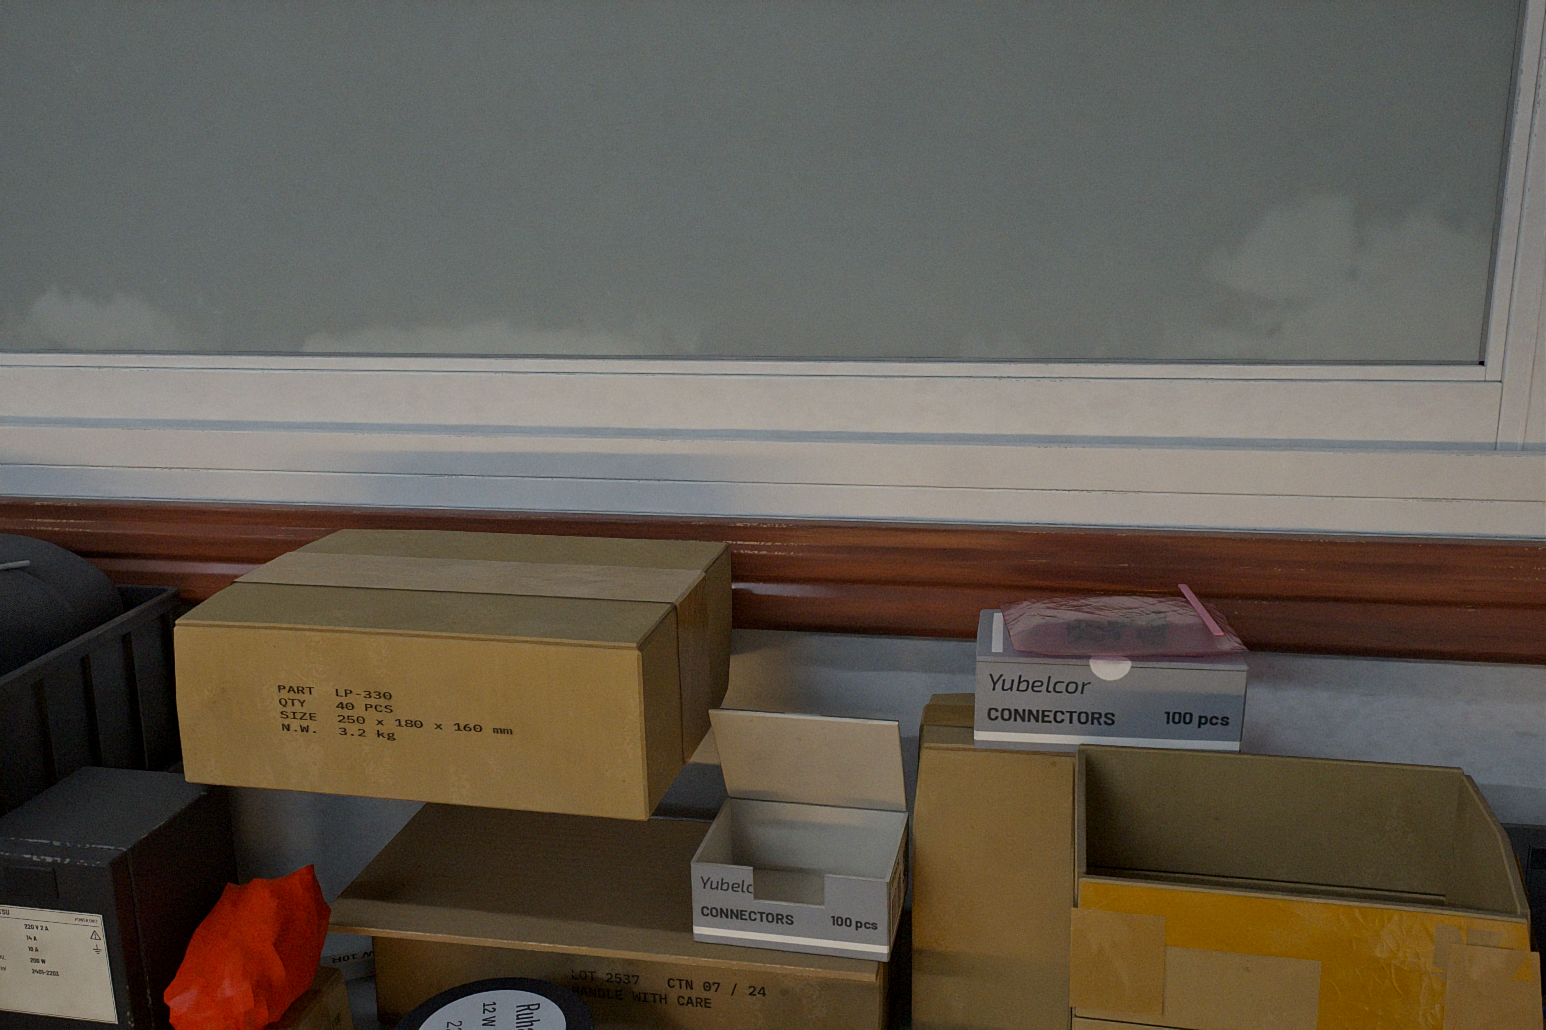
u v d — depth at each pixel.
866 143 0.709
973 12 0.684
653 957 0.633
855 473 0.728
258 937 0.604
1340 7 0.655
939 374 0.726
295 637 0.606
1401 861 0.599
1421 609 0.678
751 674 0.765
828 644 0.753
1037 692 0.625
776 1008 0.661
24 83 0.783
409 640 0.595
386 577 0.665
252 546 0.781
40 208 0.801
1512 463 0.669
